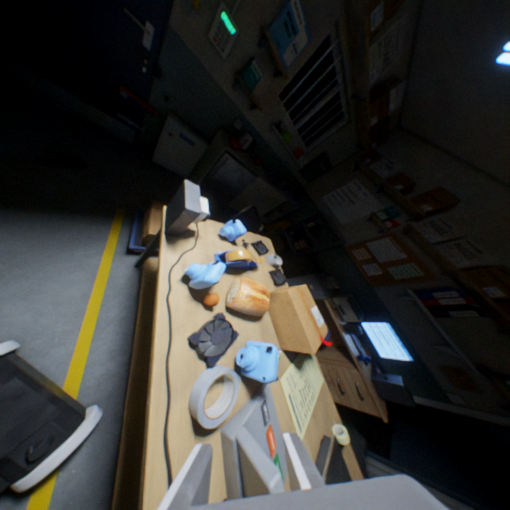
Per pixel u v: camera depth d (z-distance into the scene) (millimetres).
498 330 1207
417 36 1191
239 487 254
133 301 911
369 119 1597
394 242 1747
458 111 1272
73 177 1032
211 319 420
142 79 1174
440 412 2091
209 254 550
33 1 827
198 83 1249
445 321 1396
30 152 932
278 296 592
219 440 300
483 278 1167
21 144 920
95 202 1049
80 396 620
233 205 2438
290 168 2333
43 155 973
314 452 435
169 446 250
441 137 1547
